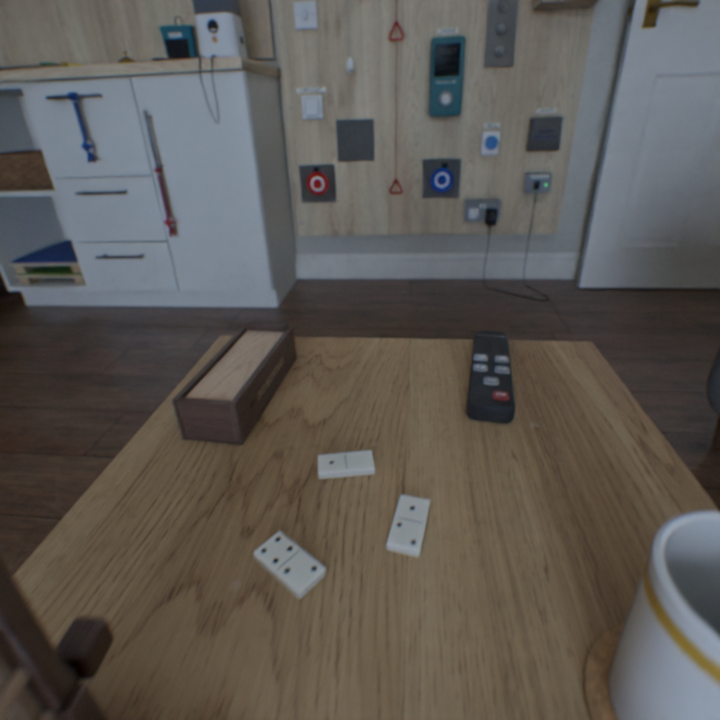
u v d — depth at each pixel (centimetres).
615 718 22.3
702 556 22.1
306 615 28.0
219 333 175.2
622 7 167.6
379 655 25.8
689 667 17.3
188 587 30.0
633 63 162.2
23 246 207.1
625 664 21.2
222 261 183.2
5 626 16.4
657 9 153.2
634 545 31.5
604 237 190.7
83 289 197.0
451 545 32.1
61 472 108.5
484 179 195.6
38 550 33.0
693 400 124.6
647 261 193.2
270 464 40.2
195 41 183.9
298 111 191.5
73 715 19.3
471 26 171.4
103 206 178.2
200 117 159.1
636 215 185.5
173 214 176.5
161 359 158.0
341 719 23.1
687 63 160.4
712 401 100.3
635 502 34.9
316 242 222.0
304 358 57.5
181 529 34.2
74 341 173.8
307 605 28.6
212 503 36.4
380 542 32.5
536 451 40.4
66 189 176.7
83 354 163.7
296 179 204.5
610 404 46.3
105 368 153.7
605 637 25.7
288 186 207.9
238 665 25.6
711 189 177.9
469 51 175.0
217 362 48.7
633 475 37.4
